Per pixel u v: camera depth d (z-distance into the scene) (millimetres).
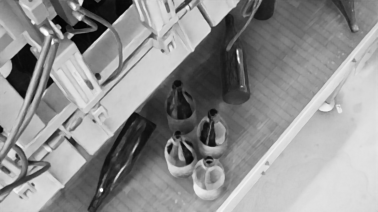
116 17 1867
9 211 1233
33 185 1133
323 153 2863
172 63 1380
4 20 742
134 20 1211
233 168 1679
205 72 1789
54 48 776
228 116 1736
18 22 770
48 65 786
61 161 1274
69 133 1204
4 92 921
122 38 1197
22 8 687
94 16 805
